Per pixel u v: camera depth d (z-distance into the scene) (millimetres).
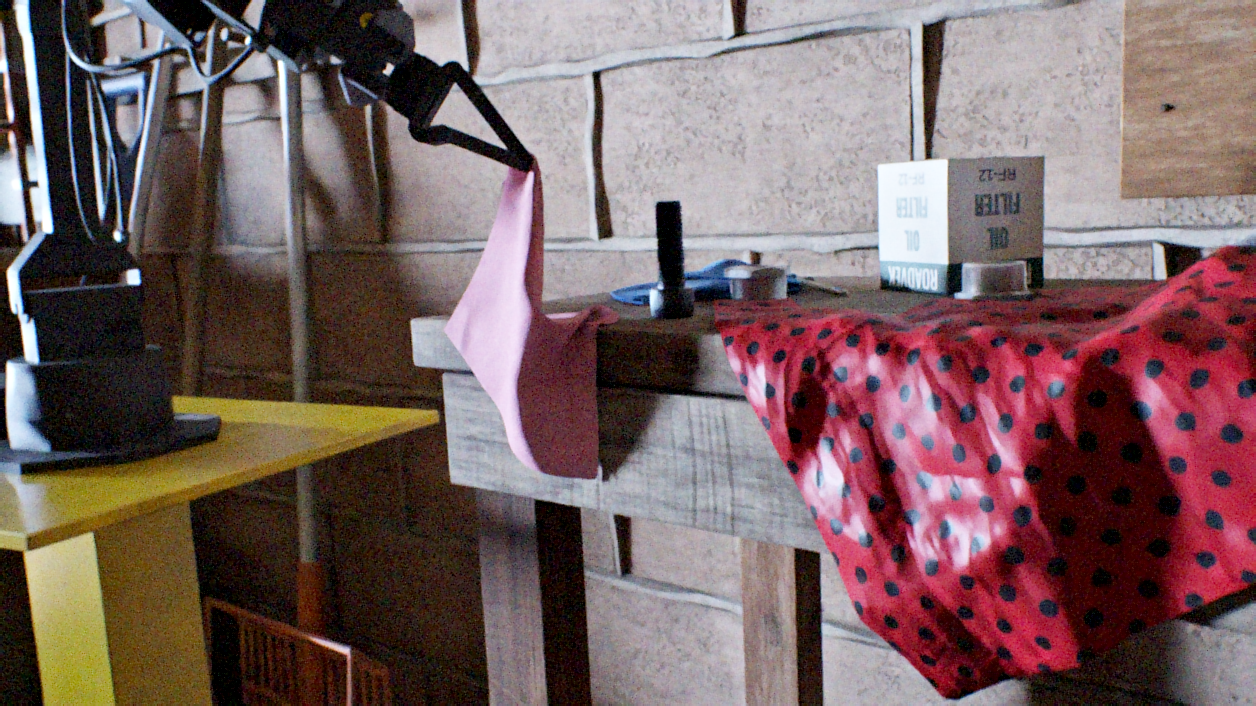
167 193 1932
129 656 987
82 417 945
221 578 2010
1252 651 921
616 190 1283
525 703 812
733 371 631
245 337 1840
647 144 1245
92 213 976
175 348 1991
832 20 1076
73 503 799
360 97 702
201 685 1058
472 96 685
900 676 1139
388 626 1703
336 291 1659
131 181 1865
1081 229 959
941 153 1029
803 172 1124
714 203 1199
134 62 742
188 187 1885
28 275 946
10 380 955
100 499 807
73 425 944
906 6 1029
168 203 1935
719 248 1200
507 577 804
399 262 1554
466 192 1447
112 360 953
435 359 797
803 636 1058
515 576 798
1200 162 841
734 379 632
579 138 1309
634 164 1260
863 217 1089
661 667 1349
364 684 1574
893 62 1045
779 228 1152
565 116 1318
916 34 1020
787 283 864
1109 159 935
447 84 715
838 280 974
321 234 1660
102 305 986
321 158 1634
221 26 1632
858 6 1060
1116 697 997
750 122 1155
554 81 1321
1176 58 841
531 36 1333
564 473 706
